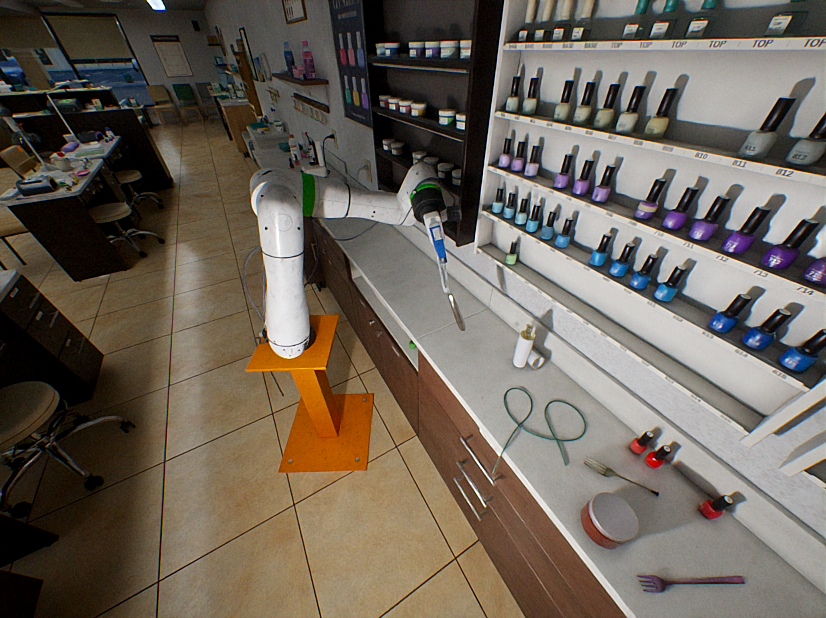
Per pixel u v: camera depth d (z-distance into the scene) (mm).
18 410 1299
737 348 521
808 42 365
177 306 2543
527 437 811
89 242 2707
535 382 943
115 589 1211
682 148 497
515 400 896
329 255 2035
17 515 1379
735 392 595
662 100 519
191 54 8351
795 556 594
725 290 557
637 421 799
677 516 672
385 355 1592
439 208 924
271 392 1895
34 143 6080
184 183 4888
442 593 1189
